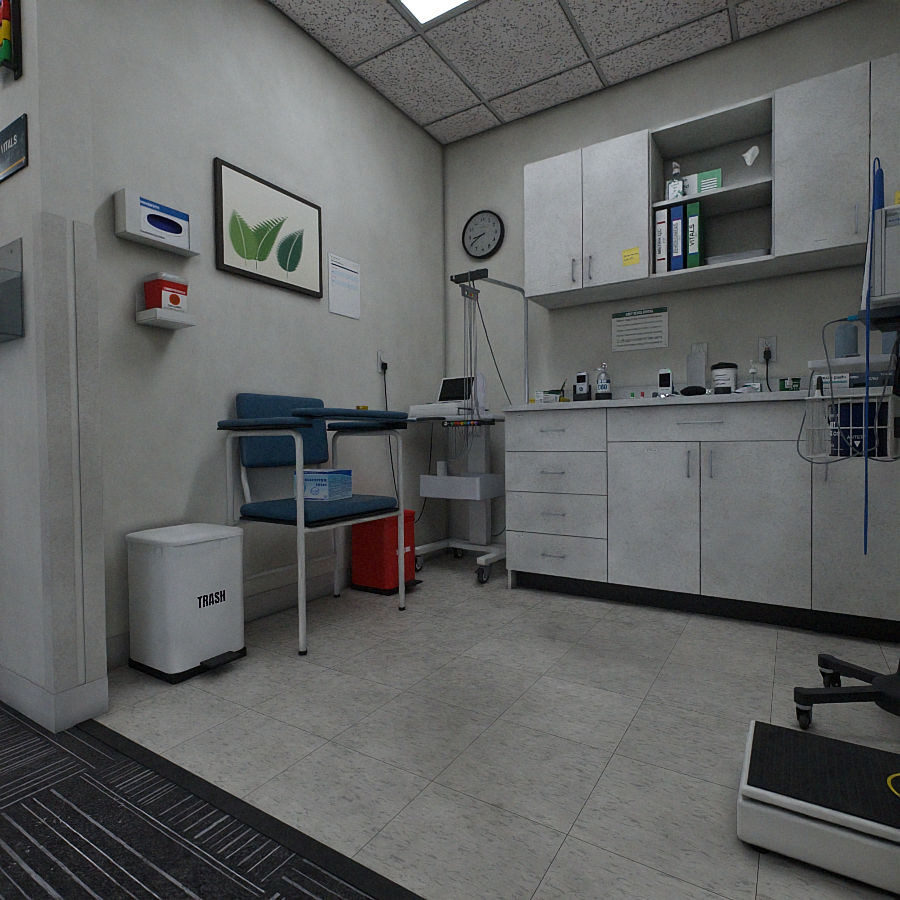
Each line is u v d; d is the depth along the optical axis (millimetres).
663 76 2743
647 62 2695
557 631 2064
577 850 969
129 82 1824
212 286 2085
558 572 2496
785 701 1502
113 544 1783
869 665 1729
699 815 1054
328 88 2603
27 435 1433
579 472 2431
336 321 2650
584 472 2419
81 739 1352
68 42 1406
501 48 2586
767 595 2051
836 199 2108
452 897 872
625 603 2401
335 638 2018
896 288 1203
